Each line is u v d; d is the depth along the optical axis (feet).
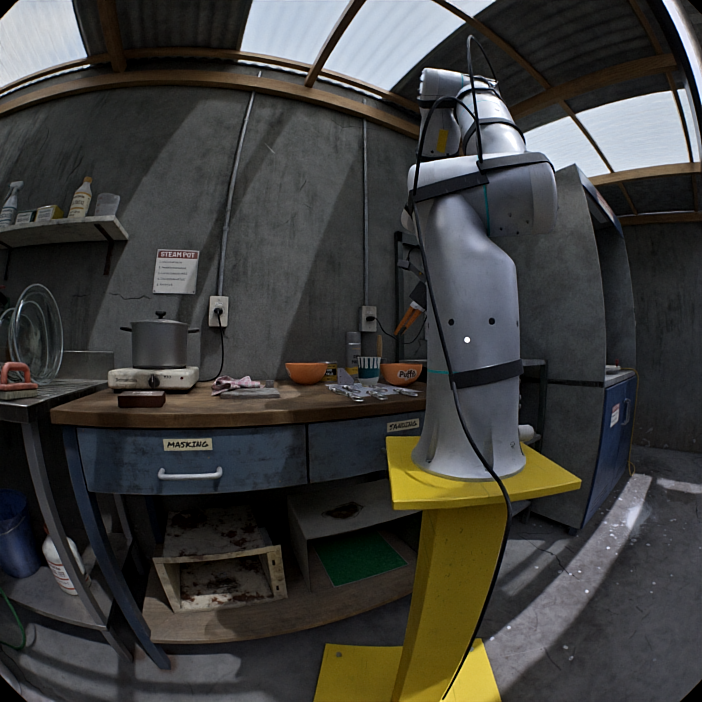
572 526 3.435
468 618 0.973
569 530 3.488
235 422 1.693
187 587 2.059
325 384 3.371
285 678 1.519
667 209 4.915
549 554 3.139
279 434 1.845
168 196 3.095
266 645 1.951
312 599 2.291
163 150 2.988
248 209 3.609
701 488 2.632
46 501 1.079
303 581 2.577
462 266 1.003
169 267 3.147
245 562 2.716
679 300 5.140
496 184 0.944
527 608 2.200
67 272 2.474
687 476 3.392
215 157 3.353
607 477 3.720
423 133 0.888
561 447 3.959
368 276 4.430
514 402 0.995
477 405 0.971
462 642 0.968
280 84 3.583
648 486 3.903
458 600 0.983
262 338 3.714
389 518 2.808
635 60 1.237
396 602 2.774
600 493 3.569
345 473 2.053
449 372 1.010
